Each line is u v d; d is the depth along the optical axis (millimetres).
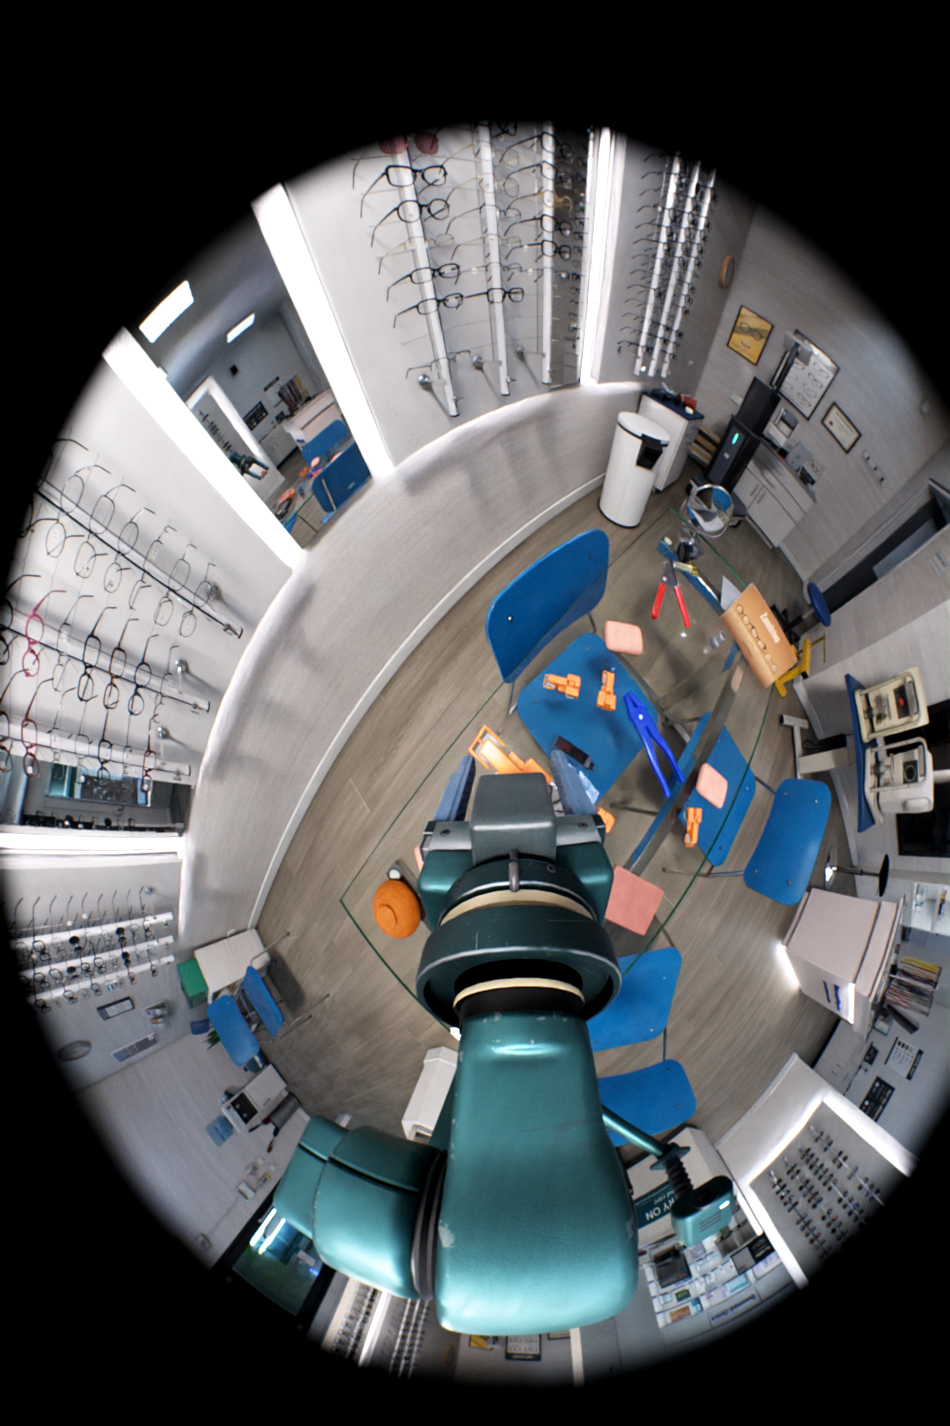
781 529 1093
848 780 881
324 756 1214
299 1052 1027
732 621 499
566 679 493
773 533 1211
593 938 58
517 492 1070
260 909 1191
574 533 1413
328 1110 909
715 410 872
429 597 1195
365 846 1240
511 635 558
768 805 1135
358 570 755
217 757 551
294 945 1174
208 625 299
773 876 468
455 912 72
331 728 1159
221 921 786
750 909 1062
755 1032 870
